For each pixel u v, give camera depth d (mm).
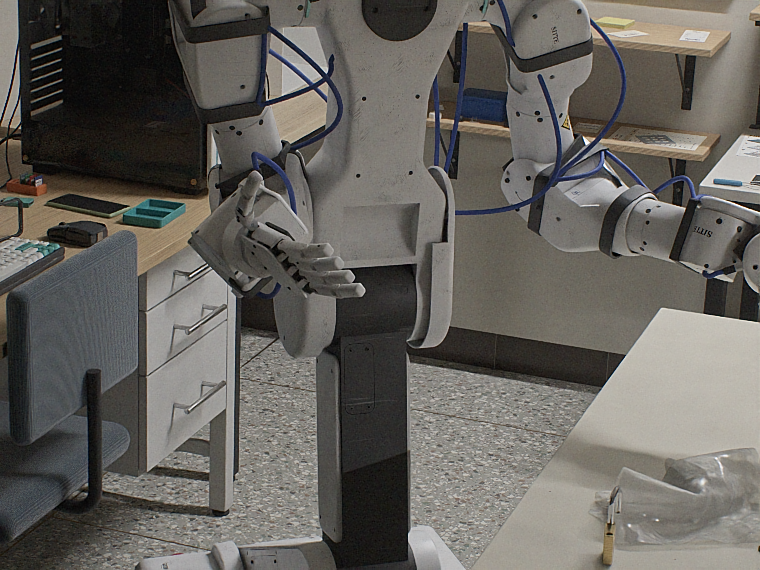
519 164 2619
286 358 4917
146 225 3477
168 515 4008
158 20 3743
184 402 3716
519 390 4765
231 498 4021
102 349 3096
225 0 2316
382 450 2614
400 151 2480
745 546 2223
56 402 2974
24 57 3716
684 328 2941
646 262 4662
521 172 2617
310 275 2008
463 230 4814
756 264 2435
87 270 3006
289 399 4650
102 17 3685
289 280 2047
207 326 3767
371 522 2627
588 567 2156
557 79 2521
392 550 2646
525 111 2589
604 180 2643
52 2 3765
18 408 2896
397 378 2603
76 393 3033
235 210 2031
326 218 2489
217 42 2324
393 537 2643
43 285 2889
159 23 3748
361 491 2615
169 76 3804
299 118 4240
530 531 2239
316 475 4229
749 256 2438
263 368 4843
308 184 2517
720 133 4500
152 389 3569
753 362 2810
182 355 3674
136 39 3806
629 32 4350
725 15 4413
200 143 3632
